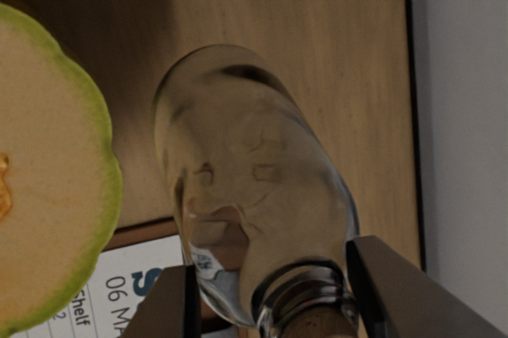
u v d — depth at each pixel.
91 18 0.346
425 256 0.499
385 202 0.436
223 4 0.360
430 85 0.421
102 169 0.295
